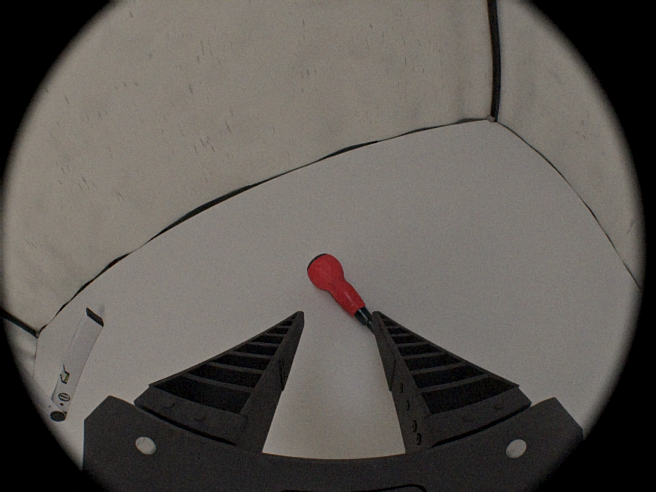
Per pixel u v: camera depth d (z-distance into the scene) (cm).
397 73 35.6
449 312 24.3
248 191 42.9
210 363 8.7
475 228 30.2
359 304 24.7
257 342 11.4
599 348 11.1
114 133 23.8
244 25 21.1
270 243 34.5
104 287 35.9
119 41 11.6
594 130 14.6
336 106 38.9
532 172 35.6
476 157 39.9
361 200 36.7
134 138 27.1
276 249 33.7
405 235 31.6
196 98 28.2
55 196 20.9
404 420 6.9
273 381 8.7
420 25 27.1
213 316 28.9
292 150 41.4
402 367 8.5
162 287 33.1
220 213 40.7
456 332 22.8
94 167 24.3
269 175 43.5
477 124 48.8
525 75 27.9
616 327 10.3
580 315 16.7
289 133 38.7
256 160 40.3
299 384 22.7
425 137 45.7
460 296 25.1
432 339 23.0
